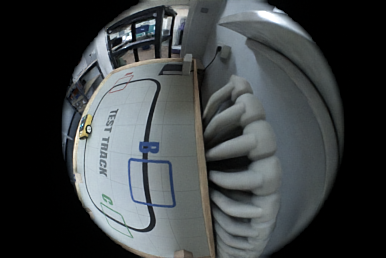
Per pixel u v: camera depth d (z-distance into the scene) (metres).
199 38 0.584
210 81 0.606
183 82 0.333
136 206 0.110
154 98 0.264
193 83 0.325
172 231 0.100
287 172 0.099
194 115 0.268
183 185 0.180
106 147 0.143
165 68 0.356
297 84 0.065
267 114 0.172
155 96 0.269
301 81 0.053
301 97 0.071
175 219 0.127
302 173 0.061
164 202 0.146
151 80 0.301
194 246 0.072
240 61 0.238
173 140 0.224
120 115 0.202
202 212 0.154
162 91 0.286
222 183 0.120
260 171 0.086
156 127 0.225
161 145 0.209
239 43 0.203
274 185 0.066
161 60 0.374
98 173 0.090
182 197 0.165
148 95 0.264
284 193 0.085
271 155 0.088
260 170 0.086
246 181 0.092
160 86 0.295
